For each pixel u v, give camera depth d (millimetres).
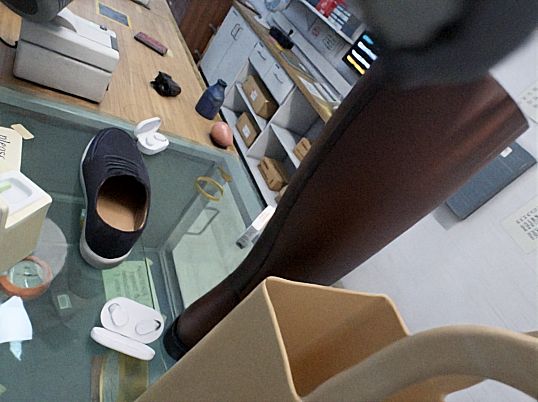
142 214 480
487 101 192
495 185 1703
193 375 232
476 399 1694
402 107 202
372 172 226
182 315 399
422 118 201
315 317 267
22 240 346
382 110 208
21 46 579
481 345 101
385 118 208
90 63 647
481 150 221
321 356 317
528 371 91
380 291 2205
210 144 906
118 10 1183
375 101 210
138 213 502
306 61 3082
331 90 2797
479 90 188
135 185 564
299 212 269
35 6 503
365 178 230
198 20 3548
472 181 1793
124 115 755
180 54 1245
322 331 297
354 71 2505
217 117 1055
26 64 601
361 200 241
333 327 299
